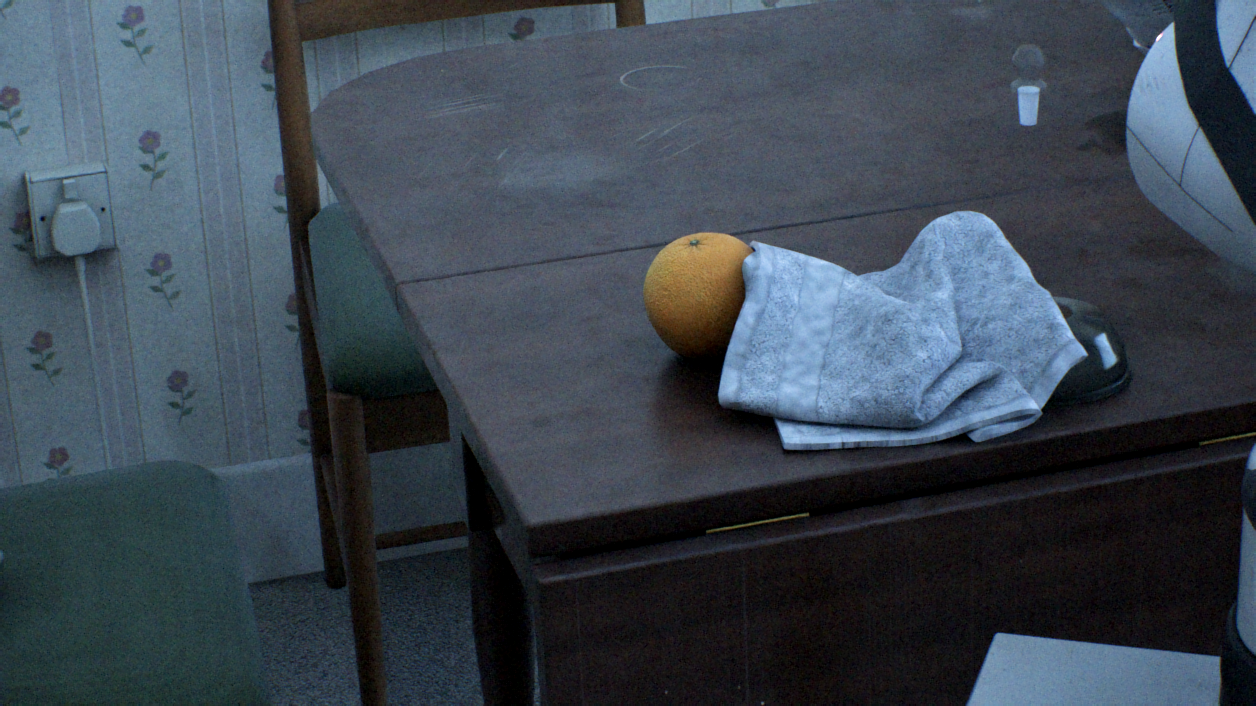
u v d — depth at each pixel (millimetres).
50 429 2861
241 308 2868
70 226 2726
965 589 1542
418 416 2416
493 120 2087
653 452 1549
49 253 2754
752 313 1601
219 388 2896
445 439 2432
